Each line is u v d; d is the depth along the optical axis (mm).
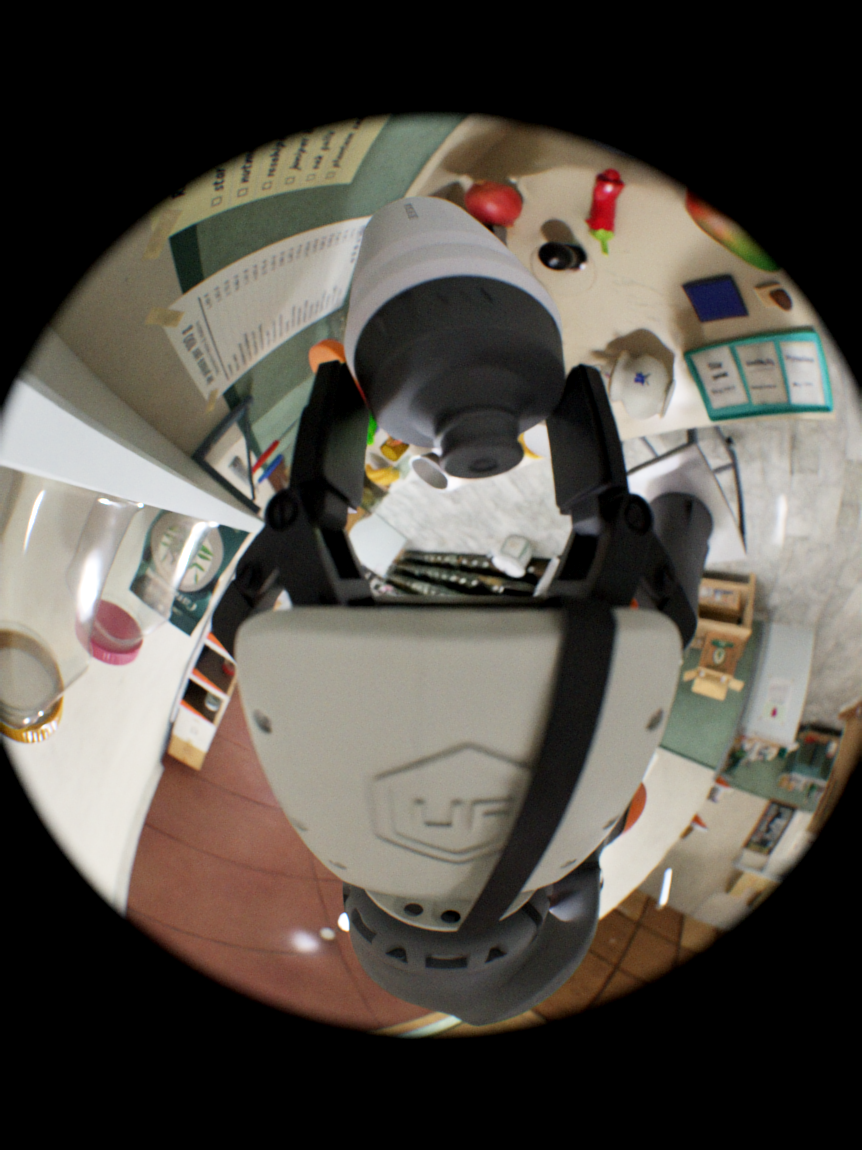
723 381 138
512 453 60
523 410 63
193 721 1069
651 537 56
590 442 53
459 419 56
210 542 303
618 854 779
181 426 213
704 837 1016
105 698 221
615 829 171
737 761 910
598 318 205
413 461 815
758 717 663
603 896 563
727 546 466
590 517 61
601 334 226
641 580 58
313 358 312
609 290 153
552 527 2179
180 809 674
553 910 74
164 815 527
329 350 281
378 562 5245
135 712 408
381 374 50
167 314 64
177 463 103
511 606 85
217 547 314
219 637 63
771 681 689
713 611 1112
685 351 154
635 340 198
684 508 495
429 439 83
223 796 1078
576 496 64
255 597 64
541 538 2450
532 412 69
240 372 246
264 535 61
